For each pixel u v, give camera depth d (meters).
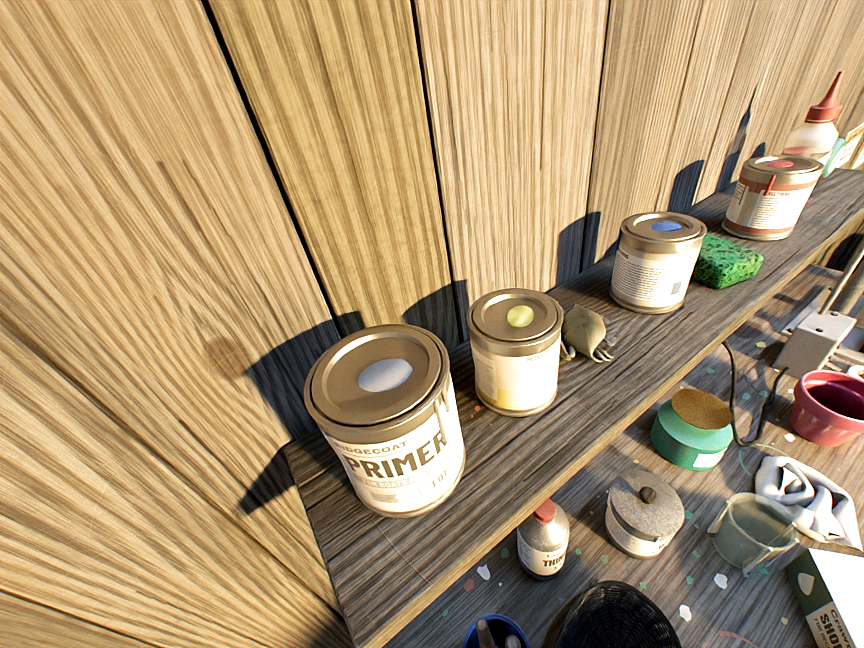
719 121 0.593
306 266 0.307
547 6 0.326
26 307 0.220
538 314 0.332
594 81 0.398
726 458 0.808
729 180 0.717
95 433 0.271
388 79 0.278
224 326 0.291
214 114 0.229
